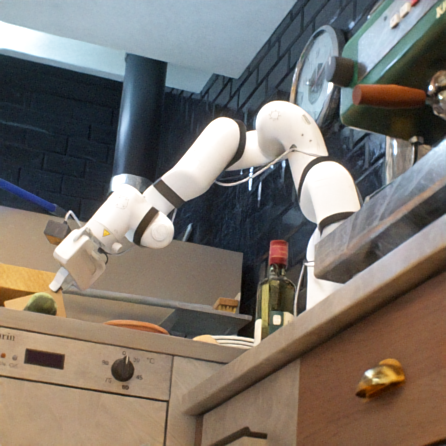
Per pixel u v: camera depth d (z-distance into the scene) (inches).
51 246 135.30
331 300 55.18
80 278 91.19
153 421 76.74
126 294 132.09
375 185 111.23
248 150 98.12
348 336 55.31
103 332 77.67
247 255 145.67
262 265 139.32
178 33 155.39
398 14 60.15
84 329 77.29
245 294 143.30
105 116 214.03
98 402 75.91
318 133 93.77
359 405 52.58
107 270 136.66
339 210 87.90
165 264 139.52
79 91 214.04
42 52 178.38
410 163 80.45
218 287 140.87
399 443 48.04
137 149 163.85
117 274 136.91
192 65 163.15
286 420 60.97
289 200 134.46
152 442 76.21
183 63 162.81
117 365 76.44
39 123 208.90
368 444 50.87
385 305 52.57
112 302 135.44
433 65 58.67
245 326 140.96
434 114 63.54
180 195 95.61
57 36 173.59
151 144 165.22
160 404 77.33
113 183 162.62
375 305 52.67
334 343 56.78
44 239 135.30
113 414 75.97
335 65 64.73
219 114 172.58
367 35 63.91
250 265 143.73
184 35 155.76
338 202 88.15
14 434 73.26
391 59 60.14
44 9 152.06
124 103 168.02
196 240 171.52
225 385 68.60
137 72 168.97
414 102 57.03
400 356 49.55
